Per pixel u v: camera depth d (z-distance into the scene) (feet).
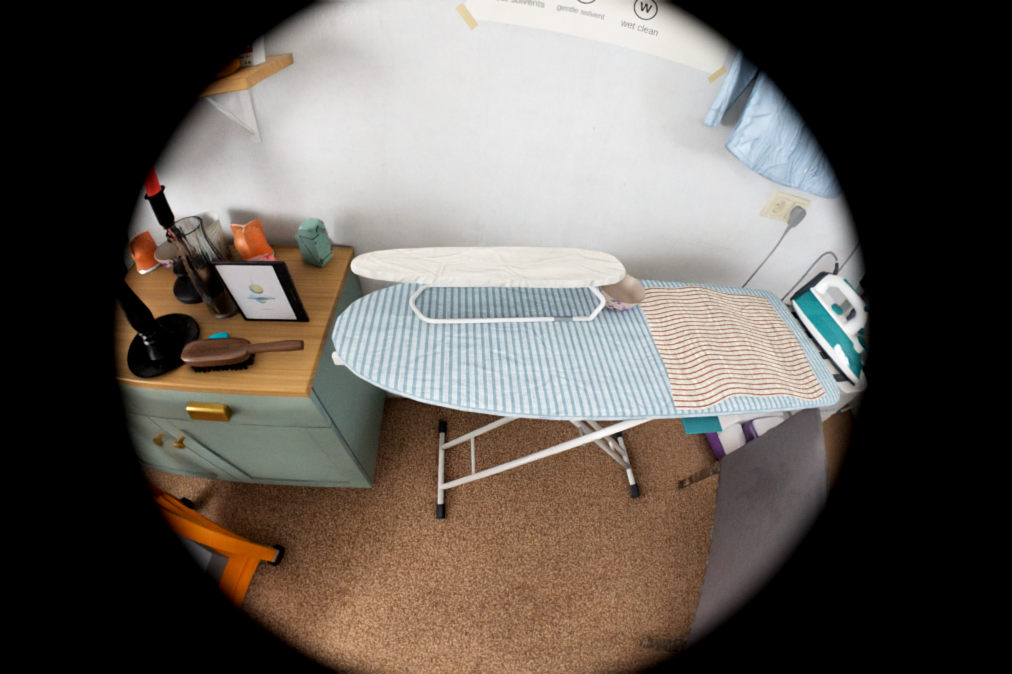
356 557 3.432
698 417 1.993
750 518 2.657
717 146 2.201
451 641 3.028
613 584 3.538
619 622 3.271
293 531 3.490
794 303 2.673
